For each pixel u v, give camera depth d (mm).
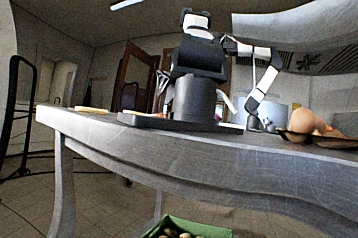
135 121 144
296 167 95
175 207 1451
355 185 84
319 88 1910
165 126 159
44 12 2352
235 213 1348
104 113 292
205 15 371
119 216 1101
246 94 2430
